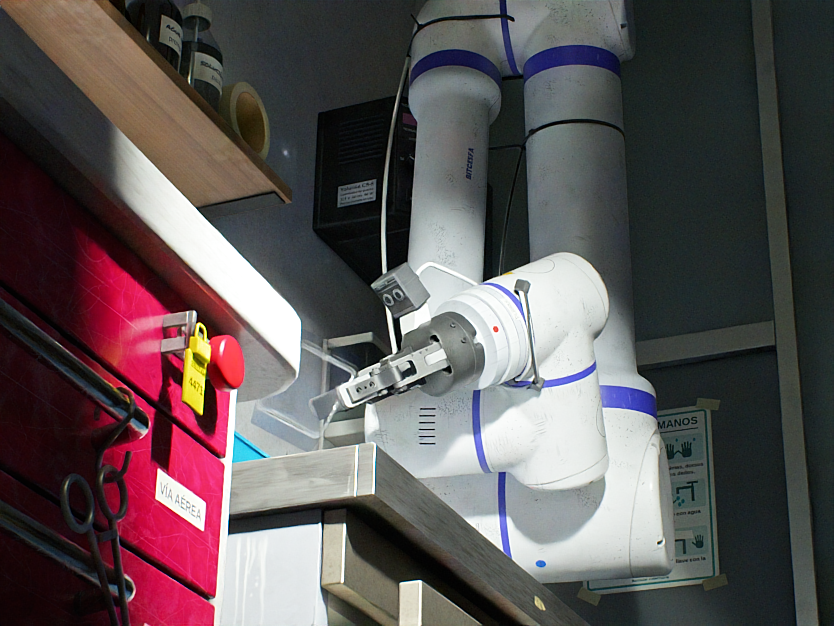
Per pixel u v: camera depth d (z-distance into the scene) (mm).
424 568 1389
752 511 2507
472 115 2093
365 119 2602
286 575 1267
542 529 1930
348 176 2574
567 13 2119
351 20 2832
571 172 2058
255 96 2170
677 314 2680
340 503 1270
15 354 887
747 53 2819
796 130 2727
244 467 1304
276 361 1156
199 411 1018
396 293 1726
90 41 1883
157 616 988
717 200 2732
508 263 2838
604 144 2076
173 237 1023
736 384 2595
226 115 2104
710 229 2717
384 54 2942
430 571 1497
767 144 2718
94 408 954
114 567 951
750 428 2559
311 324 2515
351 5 2841
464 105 2095
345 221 2543
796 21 2806
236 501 1295
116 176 967
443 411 1851
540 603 1545
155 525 1000
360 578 1276
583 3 2118
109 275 989
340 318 2611
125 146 982
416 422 1855
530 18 2133
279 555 1276
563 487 1840
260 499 1288
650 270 2730
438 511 1359
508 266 2836
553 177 2065
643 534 1909
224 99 2112
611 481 1920
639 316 2705
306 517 1280
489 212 2797
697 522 2531
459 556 1385
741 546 2492
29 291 907
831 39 2767
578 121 2075
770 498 2504
